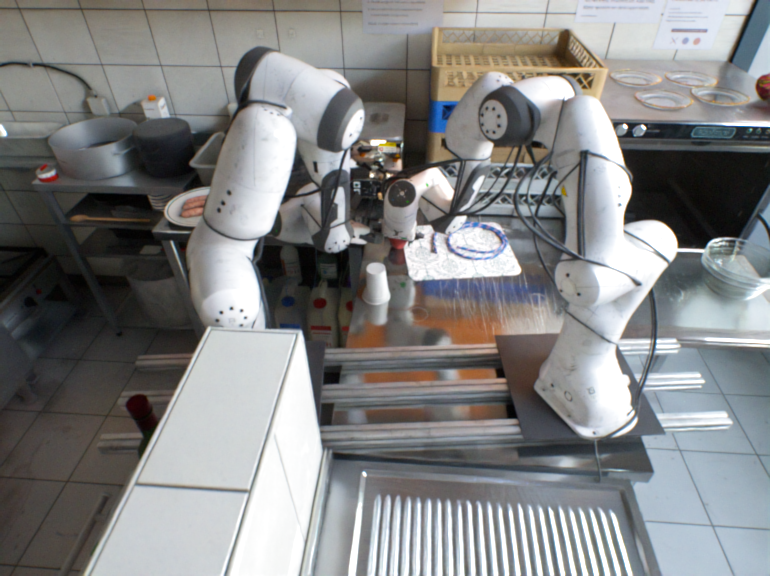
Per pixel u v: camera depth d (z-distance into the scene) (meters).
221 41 1.880
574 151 0.809
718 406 2.118
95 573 0.469
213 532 0.497
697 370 2.273
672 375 1.107
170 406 0.617
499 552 0.840
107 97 2.058
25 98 2.087
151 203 2.064
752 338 1.342
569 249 0.784
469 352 1.164
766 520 1.742
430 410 1.074
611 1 1.701
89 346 2.413
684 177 1.971
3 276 2.123
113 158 1.889
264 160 0.708
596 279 0.791
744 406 2.118
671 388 1.105
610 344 0.943
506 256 1.506
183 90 2.016
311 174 0.972
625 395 0.975
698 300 1.463
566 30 1.730
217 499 0.524
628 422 0.973
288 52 1.889
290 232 1.152
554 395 1.047
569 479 0.934
